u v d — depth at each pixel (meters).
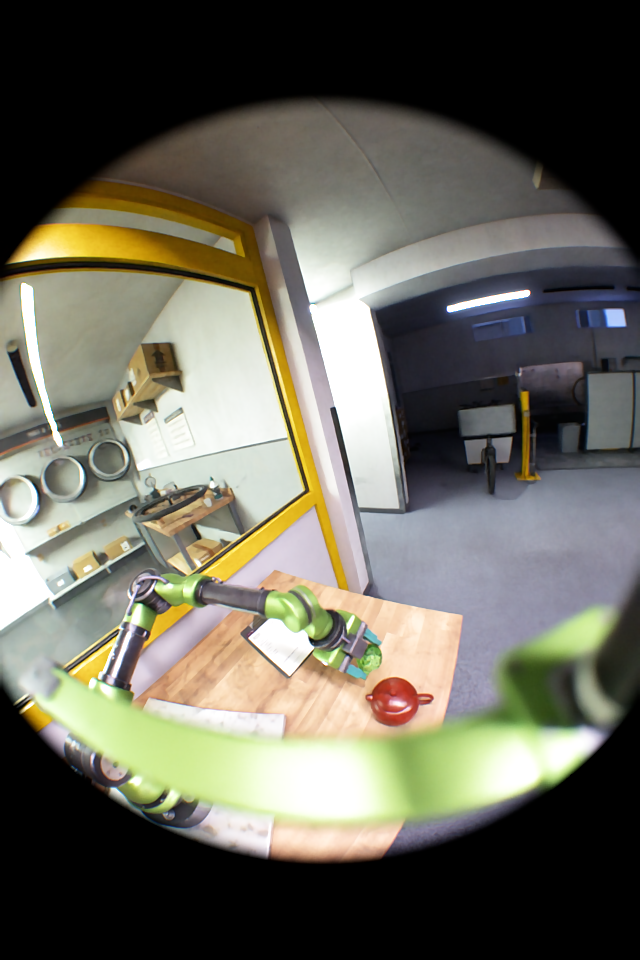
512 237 0.902
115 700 0.062
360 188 0.718
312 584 0.767
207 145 0.325
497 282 2.571
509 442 2.328
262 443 1.455
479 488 2.596
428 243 1.206
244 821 0.156
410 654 0.451
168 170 0.371
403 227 1.064
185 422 1.878
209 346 1.370
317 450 1.244
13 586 1.645
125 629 0.287
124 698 0.213
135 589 0.335
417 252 1.275
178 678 0.477
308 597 0.316
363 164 0.559
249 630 0.620
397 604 0.600
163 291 1.277
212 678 0.477
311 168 0.563
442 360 5.270
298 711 0.380
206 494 2.150
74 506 2.606
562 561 1.233
